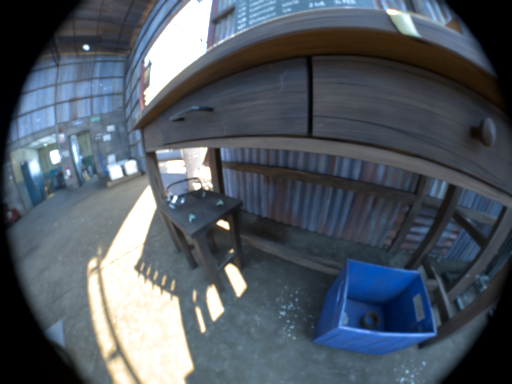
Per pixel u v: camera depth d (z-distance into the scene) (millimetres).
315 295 533
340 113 122
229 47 108
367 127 112
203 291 551
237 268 711
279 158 944
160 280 552
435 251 446
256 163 1069
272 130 171
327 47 88
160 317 362
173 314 398
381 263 617
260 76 148
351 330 188
